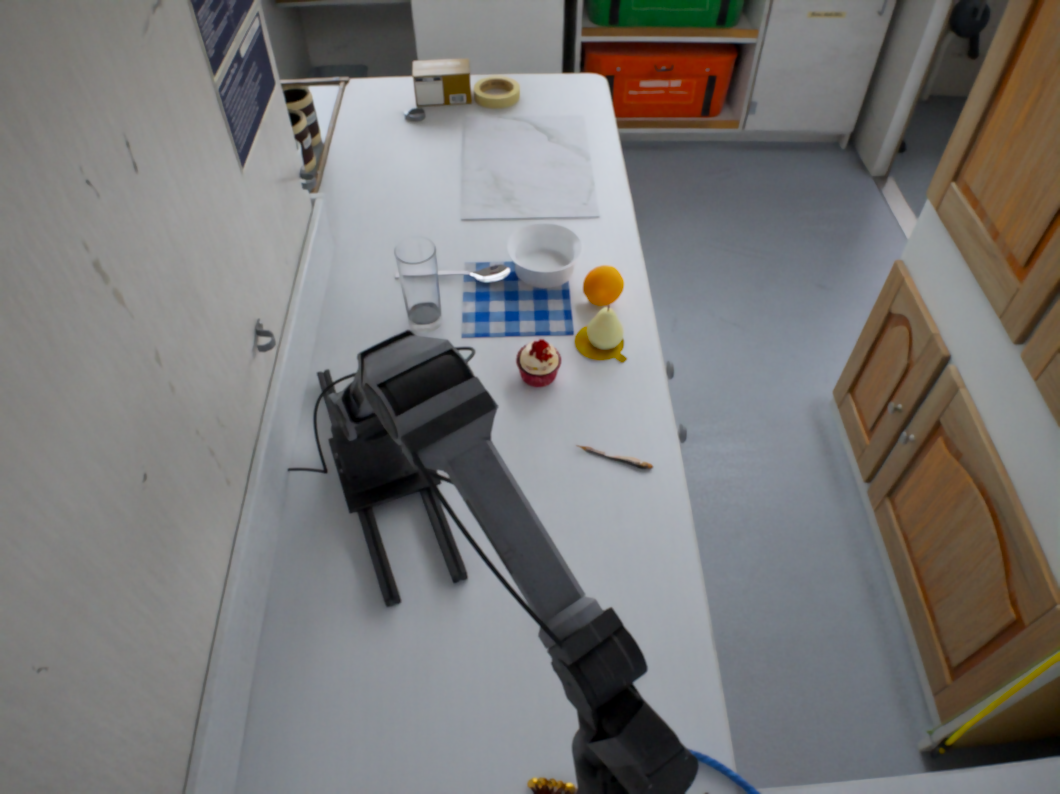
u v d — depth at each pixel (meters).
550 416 1.107
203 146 0.791
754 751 1.655
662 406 1.118
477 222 1.387
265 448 0.943
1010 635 1.383
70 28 0.531
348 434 0.907
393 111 1.633
